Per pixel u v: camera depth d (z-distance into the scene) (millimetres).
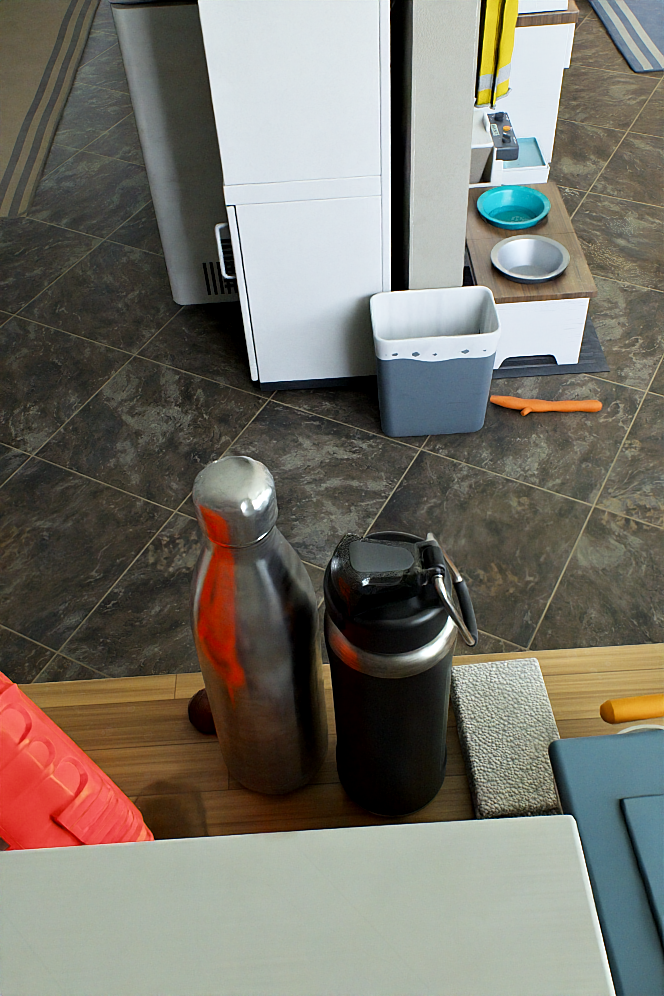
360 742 604
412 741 595
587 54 3562
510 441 2213
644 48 3561
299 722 630
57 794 446
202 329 2556
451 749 723
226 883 206
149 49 2069
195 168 2275
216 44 1737
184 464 2214
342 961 194
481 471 2153
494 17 1760
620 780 502
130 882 207
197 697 740
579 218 2828
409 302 2140
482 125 2541
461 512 2073
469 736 699
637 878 468
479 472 2151
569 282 2223
